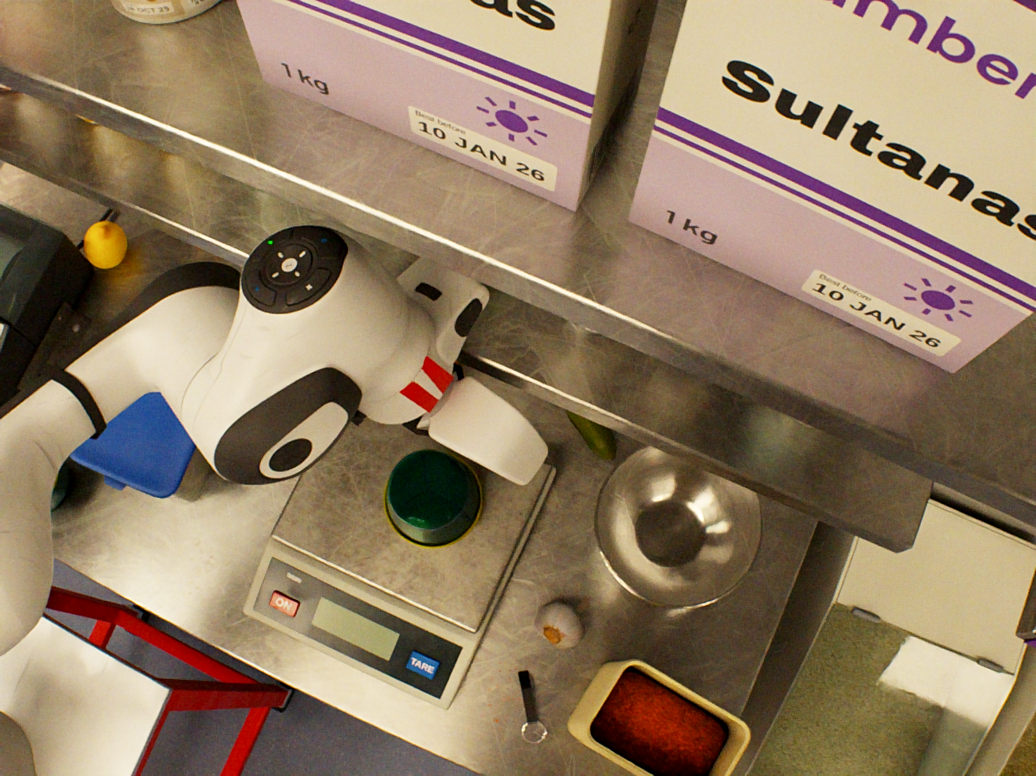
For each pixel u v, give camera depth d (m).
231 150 0.546
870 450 0.540
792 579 1.259
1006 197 0.372
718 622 1.242
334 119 0.552
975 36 0.306
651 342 0.536
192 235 0.868
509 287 0.551
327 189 0.541
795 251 0.488
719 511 1.264
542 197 0.541
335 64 0.503
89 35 0.565
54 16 0.569
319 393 0.669
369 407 0.754
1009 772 1.456
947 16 0.304
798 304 0.532
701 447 0.828
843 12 0.327
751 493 1.216
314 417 0.674
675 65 0.400
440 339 0.758
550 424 1.304
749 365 0.521
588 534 1.267
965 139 0.354
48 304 1.254
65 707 1.202
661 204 0.508
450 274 0.791
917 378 0.523
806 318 0.530
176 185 0.877
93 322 1.320
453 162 0.547
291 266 0.647
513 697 1.209
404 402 0.755
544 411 1.309
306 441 0.687
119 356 0.705
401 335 0.706
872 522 0.816
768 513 1.282
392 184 0.542
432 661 1.164
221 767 2.002
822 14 0.333
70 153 0.884
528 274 0.531
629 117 0.559
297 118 0.552
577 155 0.485
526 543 1.261
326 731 2.035
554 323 0.853
